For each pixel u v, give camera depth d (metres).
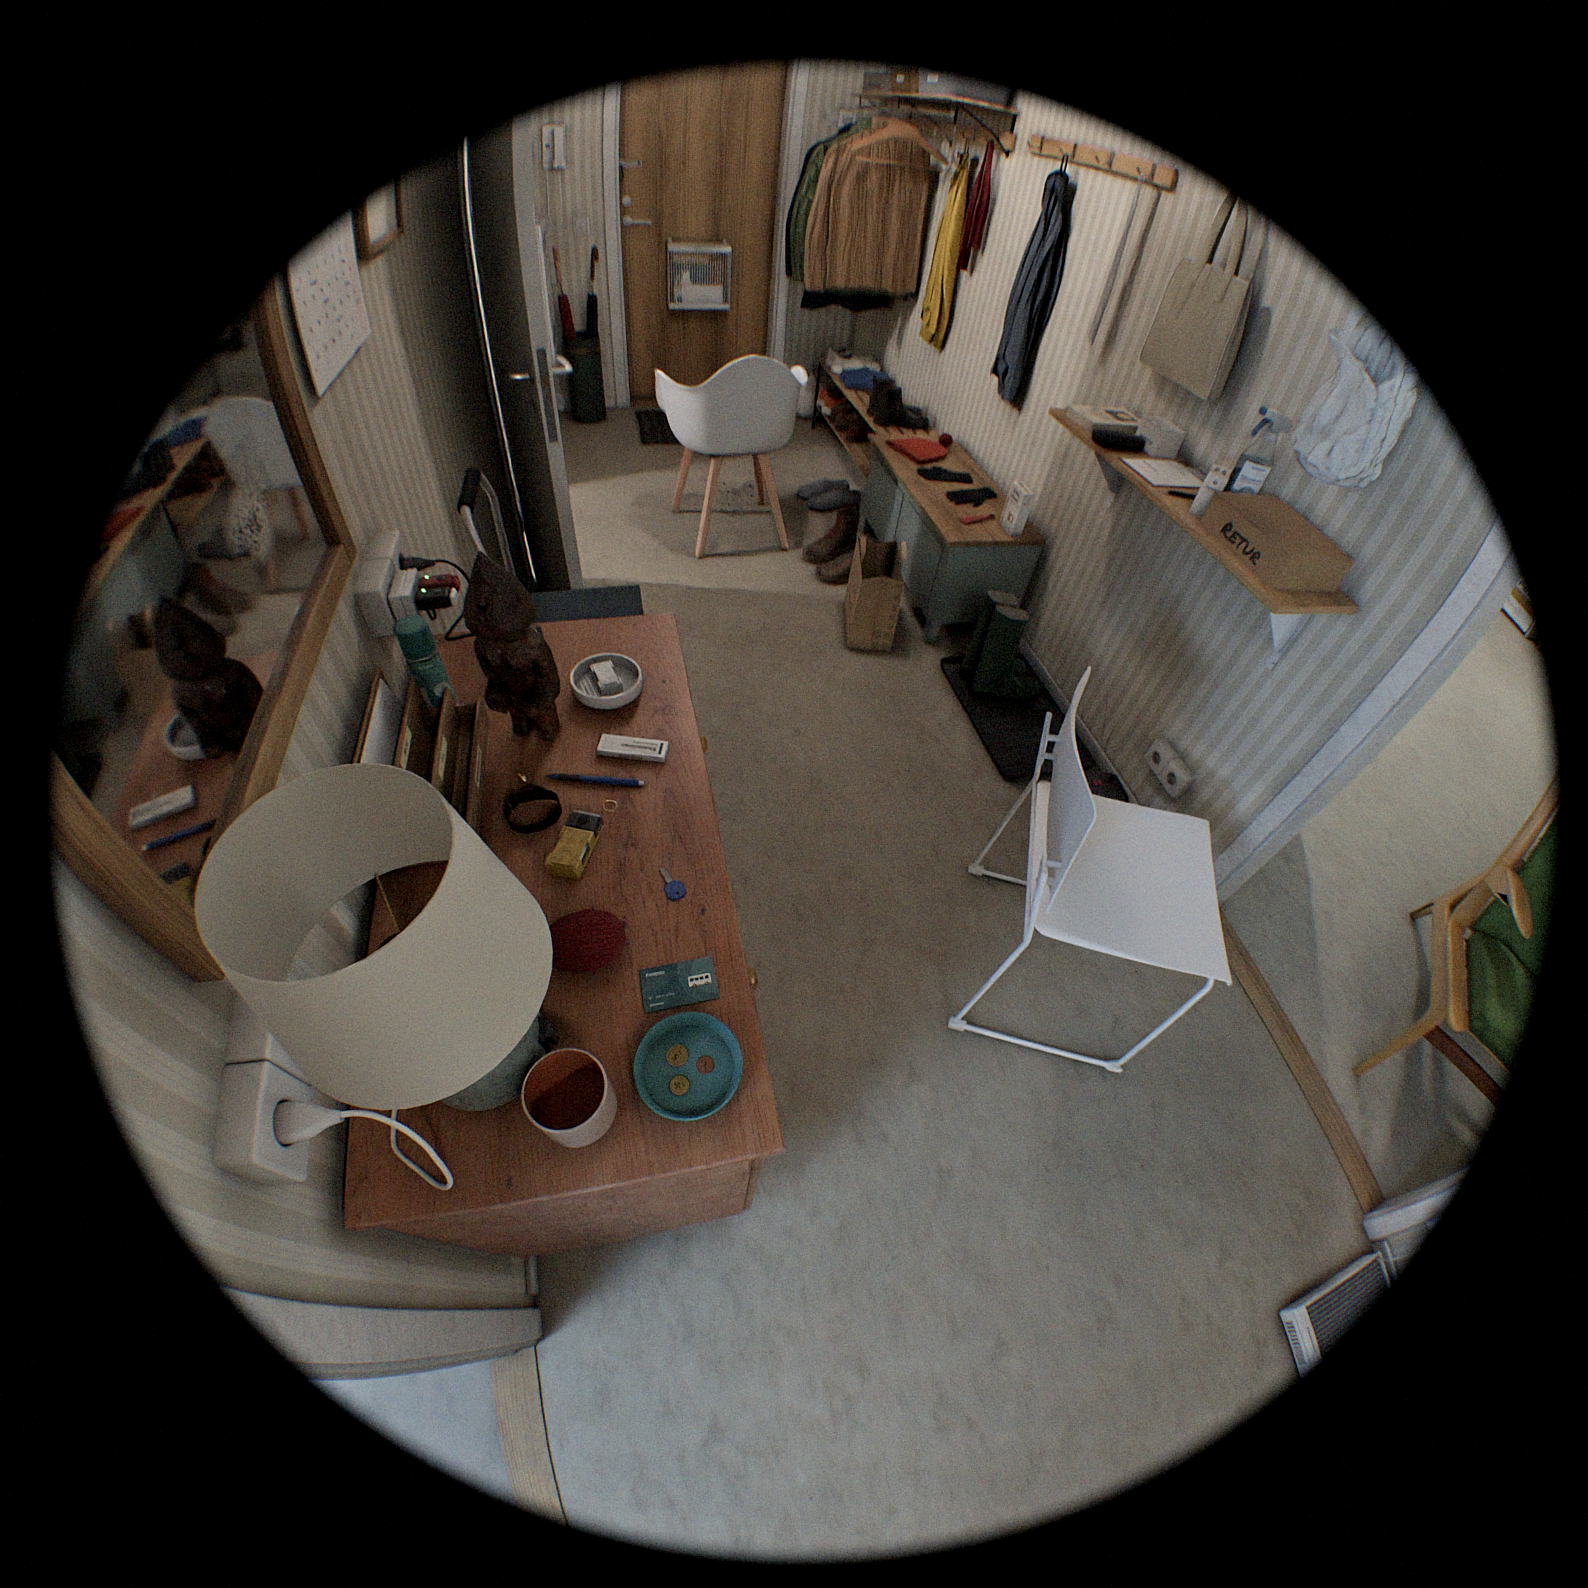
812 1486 1.015
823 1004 1.619
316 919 0.517
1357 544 1.263
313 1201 0.544
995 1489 1.019
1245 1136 1.490
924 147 2.291
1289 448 1.372
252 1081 0.458
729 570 2.774
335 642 0.781
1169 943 1.289
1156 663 1.927
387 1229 0.677
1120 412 1.785
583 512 2.978
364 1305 0.579
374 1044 0.384
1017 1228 1.337
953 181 2.305
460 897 0.397
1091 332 1.855
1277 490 1.430
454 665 1.053
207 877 0.369
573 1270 1.212
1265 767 1.600
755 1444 1.056
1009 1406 1.122
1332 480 1.163
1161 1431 1.082
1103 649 2.151
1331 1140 1.486
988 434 2.603
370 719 0.806
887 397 2.848
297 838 0.451
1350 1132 1.500
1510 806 2.403
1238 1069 1.600
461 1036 0.427
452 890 0.389
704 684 2.309
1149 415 1.771
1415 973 1.827
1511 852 1.510
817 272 2.777
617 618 1.167
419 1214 0.577
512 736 0.968
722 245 3.305
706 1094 0.678
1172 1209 1.377
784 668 2.406
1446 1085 1.591
